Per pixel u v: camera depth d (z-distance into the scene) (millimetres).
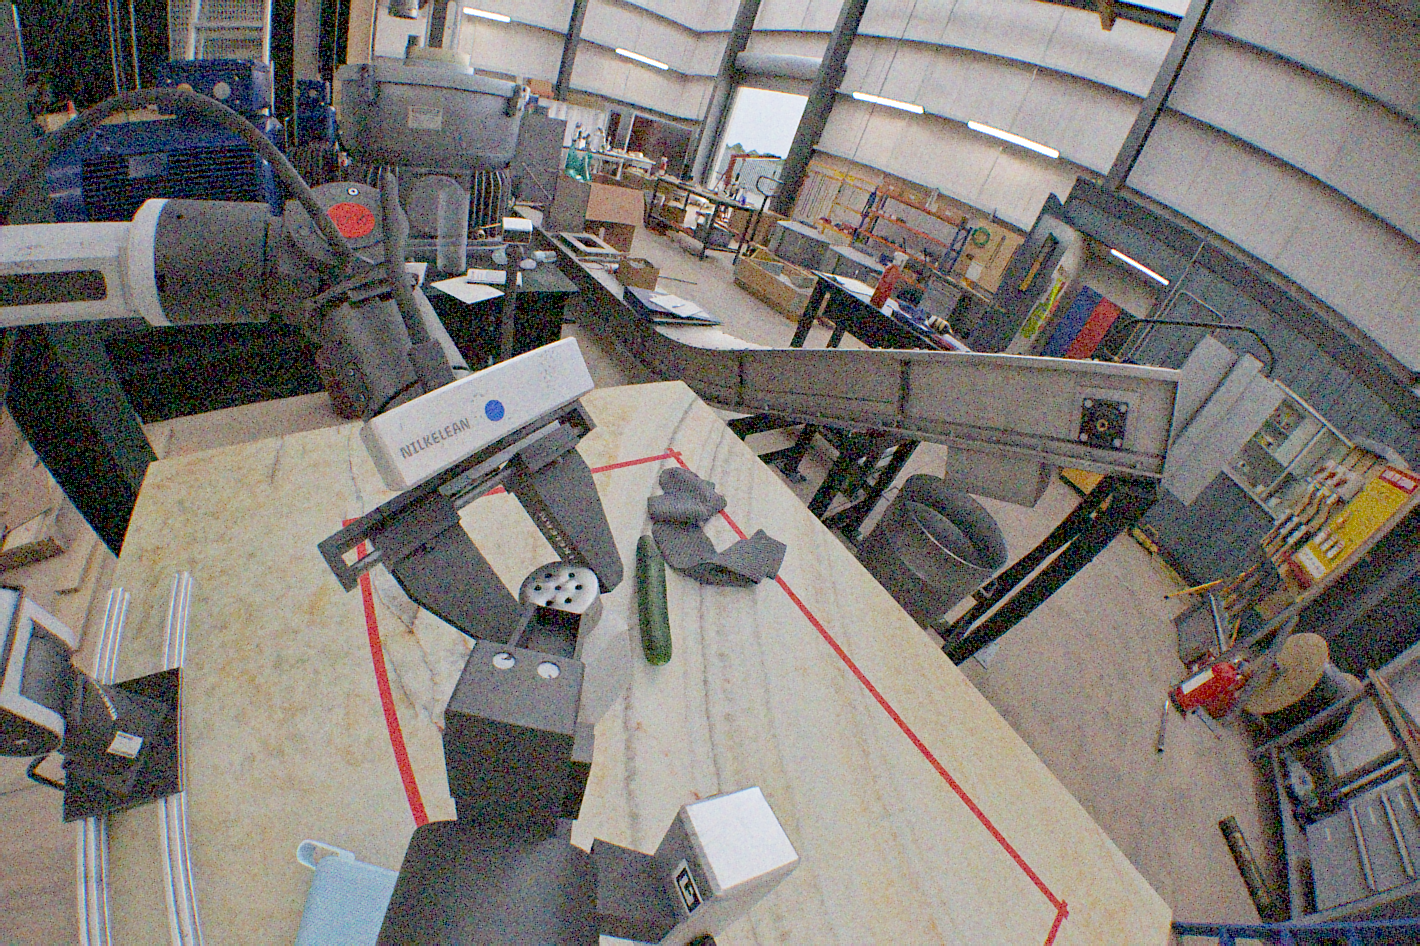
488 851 77
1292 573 1314
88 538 684
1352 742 1109
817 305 2068
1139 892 338
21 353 289
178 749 211
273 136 1129
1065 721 1391
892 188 6388
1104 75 3750
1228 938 541
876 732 490
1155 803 1125
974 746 500
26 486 579
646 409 890
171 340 1041
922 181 6300
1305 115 2032
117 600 259
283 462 503
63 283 73
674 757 410
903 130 6402
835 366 1369
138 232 88
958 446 1100
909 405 1196
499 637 169
